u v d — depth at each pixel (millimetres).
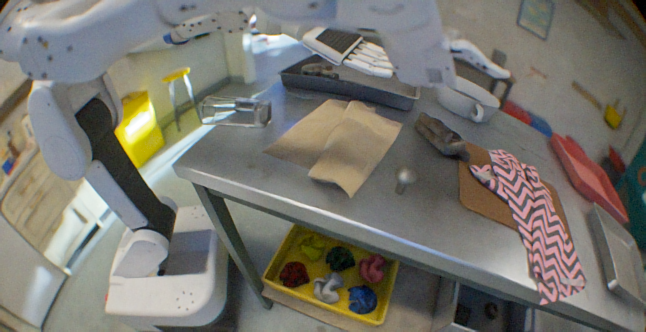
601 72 663
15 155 561
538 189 312
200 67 2201
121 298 705
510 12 947
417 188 349
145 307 698
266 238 1337
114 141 435
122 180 478
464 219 316
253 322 1060
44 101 175
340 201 329
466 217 319
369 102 523
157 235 628
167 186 1592
